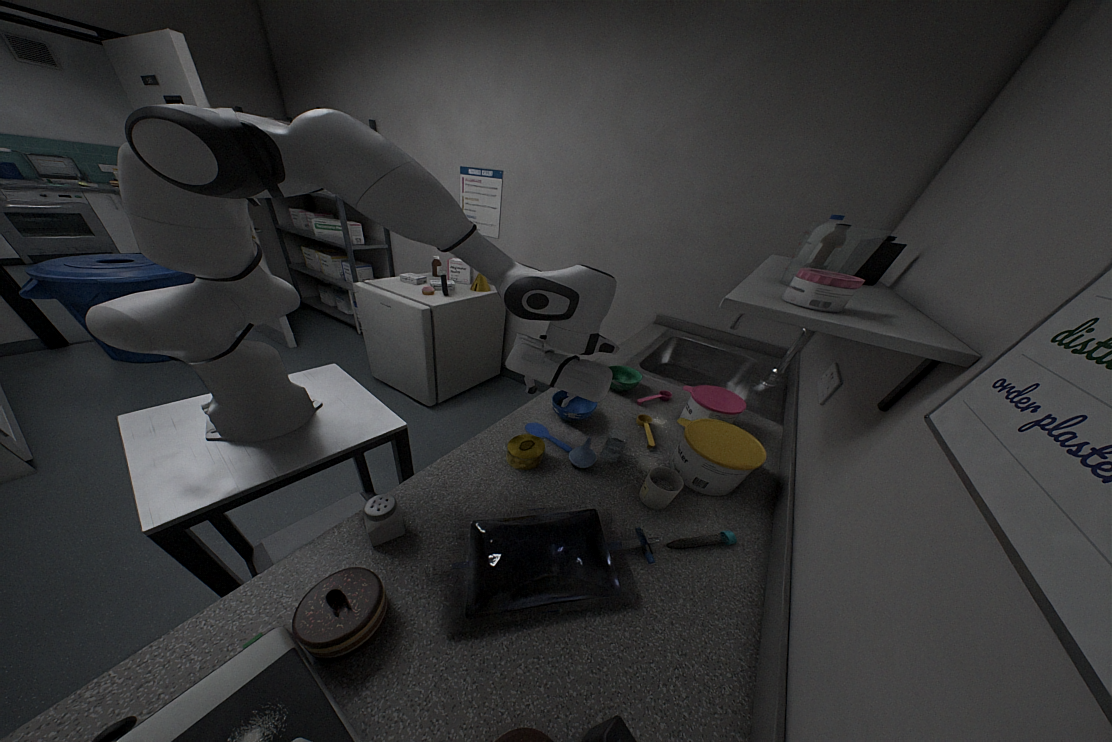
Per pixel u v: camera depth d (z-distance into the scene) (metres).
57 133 3.317
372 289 1.701
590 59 1.276
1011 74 0.827
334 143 0.360
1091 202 0.354
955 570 0.270
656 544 0.558
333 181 0.383
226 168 0.331
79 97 3.318
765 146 1.125
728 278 1.362
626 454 0.749
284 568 0.460
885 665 0.279
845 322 0.440
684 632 0.447
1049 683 0.186
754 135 1.127
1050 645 0.194
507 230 1.830
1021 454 0.259
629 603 0.471
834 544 0.435
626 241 1.513
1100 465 0.209
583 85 1.327
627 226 1.481
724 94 1.121
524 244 1.812
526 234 1.777
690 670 0.411
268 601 0.424
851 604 0.351
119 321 0.426
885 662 0.281
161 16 1.818
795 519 0.575
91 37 1.691
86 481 1.305
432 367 1.782
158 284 1.858
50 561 1.051
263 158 0.345
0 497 1.211
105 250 3.557
